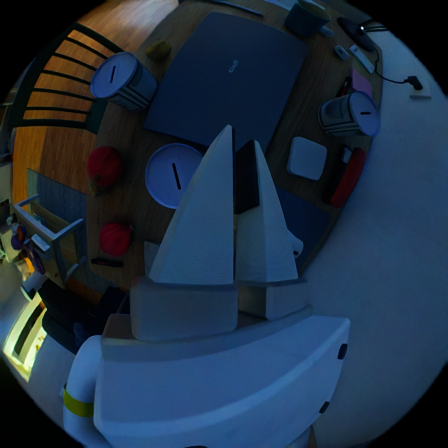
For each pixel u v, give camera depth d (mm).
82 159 830
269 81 188
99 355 111
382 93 174
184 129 224
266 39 139
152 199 294
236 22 115
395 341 102
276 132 251
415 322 82
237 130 229
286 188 299
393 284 157
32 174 734
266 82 189
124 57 95
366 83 163
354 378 129
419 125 91
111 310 1105
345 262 288
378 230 223
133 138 238
